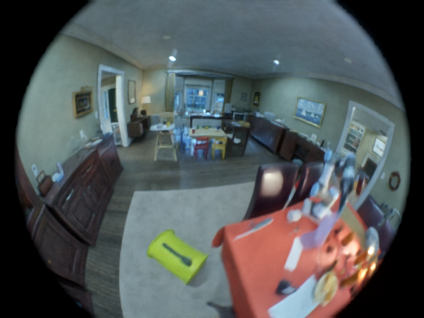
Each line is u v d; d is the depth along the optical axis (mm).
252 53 1987
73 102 642
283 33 819
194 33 1312
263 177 692
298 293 156
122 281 415
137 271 594
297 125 2739
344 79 908
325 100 1668
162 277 627
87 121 1089
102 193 1113
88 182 832
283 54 1525
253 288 251
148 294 410
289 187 789
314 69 1477
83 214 615
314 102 2007
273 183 721
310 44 737
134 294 346
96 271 330
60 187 358
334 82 1232
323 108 1778
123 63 1729
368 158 1998
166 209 1390
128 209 1240
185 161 2504
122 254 689
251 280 289
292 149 2579
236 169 2422
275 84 3264
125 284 401
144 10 397
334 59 660
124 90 2249
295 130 2706
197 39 1571
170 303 390
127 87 2379
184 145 2976
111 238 793
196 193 1727
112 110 3559
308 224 520
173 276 666
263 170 686
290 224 546
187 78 4356
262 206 771
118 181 1647
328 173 478
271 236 491
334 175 365
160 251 632
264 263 359
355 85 697
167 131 2361
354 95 831
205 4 512
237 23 908
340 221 451
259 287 251
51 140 356
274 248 424
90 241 554
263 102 4119
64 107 492
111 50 1017
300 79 2214
